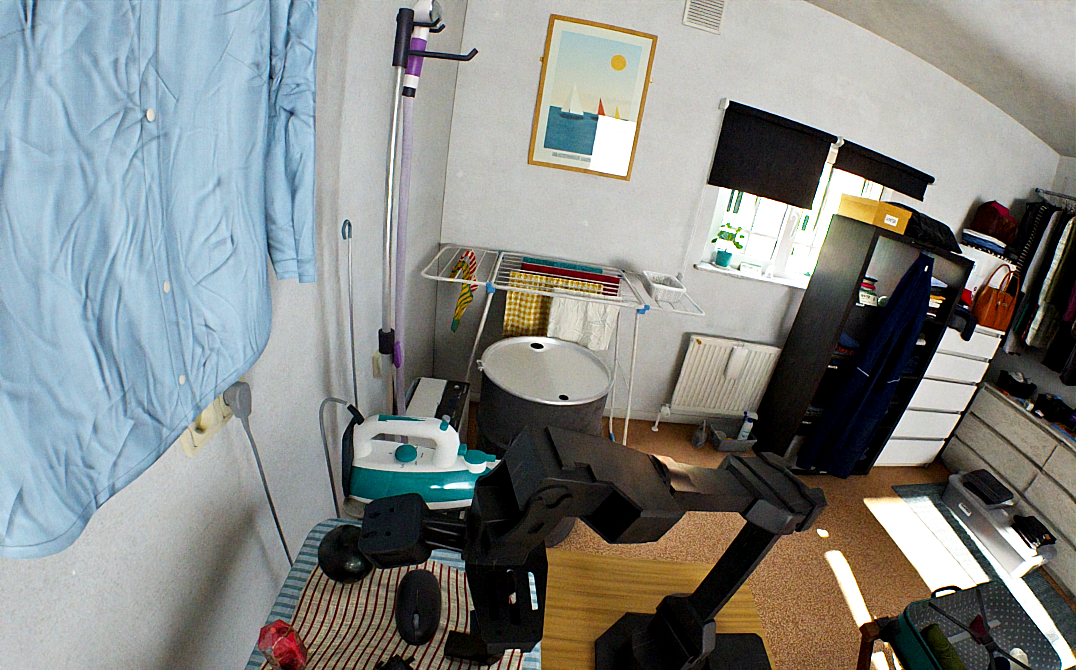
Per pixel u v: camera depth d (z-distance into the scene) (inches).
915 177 78.40
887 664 47.08
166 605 15.20
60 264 7.36
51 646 7.85
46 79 5.47
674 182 78.78
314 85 17.20
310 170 18.65
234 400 20.63
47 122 5.93
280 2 14.55
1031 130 72.65
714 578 20.17
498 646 10.00
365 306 44.25
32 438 6.37
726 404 96.97
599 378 58.78
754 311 91.55
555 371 58.49
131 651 12.12
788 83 70.97
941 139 75.45
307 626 16.87
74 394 8.12
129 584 12.92
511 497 11.04
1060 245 67.03
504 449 54.01
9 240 5.66
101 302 8.90
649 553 65.18
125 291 9.75
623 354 94.24
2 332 5.58
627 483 10.63
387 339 37.82
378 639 17.34
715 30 66.39
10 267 5.79
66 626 8.89
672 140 75.34
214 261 14.43
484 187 77.34
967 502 77.46
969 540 72.05
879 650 49.46
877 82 70.50
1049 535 60.29
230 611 20.93
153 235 10.64
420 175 58.05
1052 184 79.57
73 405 8.07
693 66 69.54
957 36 52.21
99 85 7.14
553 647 24.34
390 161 31.54
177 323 12.67
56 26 5.11
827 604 57.83
